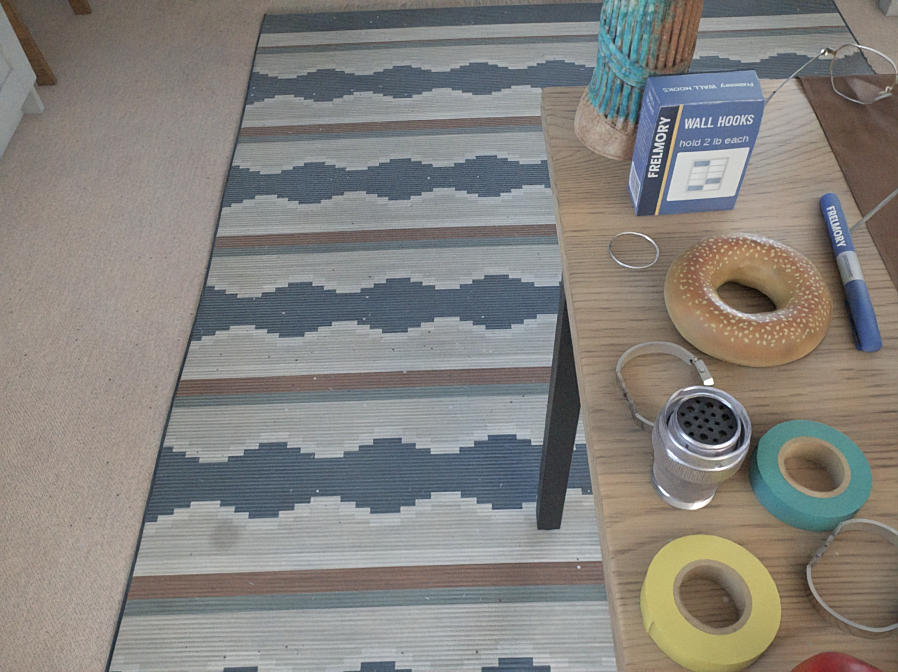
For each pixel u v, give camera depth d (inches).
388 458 52.29
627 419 19.15
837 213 22.54
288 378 56.52
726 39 81.04
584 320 21.07
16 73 71.47
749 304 21.24
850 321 20.63
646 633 16.03
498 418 53.94
